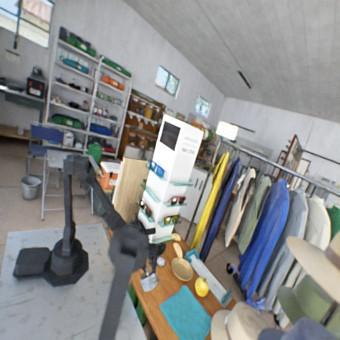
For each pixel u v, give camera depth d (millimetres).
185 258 1059
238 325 588
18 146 3051
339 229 822
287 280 940
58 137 2163
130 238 387
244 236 1161
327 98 3955
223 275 2214
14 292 549
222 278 2156
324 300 517
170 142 854
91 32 3614
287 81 4139
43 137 2067
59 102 3315
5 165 2385
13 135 2907
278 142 6204
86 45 3315
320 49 2642
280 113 6196
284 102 5489
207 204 1303
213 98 7416
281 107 6051
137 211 1159
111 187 2274
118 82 4022
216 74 5876
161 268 919
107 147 4458
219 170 1361
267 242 1011
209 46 4254
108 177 2178
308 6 2058
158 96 5432
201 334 676
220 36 3623
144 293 751
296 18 2323
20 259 603
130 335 588
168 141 866
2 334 445
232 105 7714
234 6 2659
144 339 594
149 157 5416
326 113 4741
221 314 719
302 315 549
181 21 3717
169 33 4484
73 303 603
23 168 2514
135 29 4217
